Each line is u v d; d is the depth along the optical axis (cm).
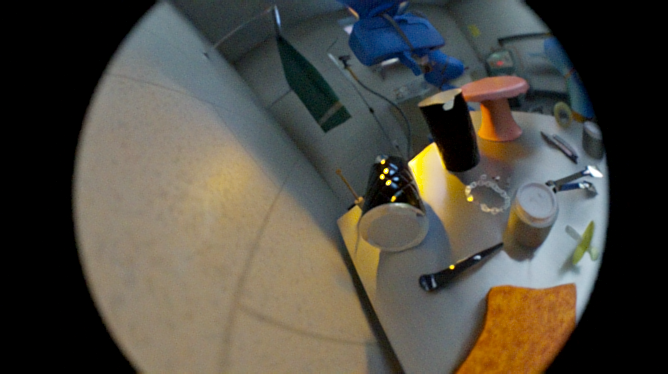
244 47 84.7
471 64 146.5
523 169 11.8
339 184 174.4
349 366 7.0
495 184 14.7
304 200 34.0
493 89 12.3
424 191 25.7
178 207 5.3
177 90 7.6
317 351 6.7
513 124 15.1
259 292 7.4
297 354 5.5
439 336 8.3
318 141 152.7
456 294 10.5
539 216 5.3
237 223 10.0
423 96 100.0
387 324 12.6
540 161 9.1
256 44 92.2
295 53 48.5
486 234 12.4
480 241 12.5
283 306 8.2
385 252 21.4
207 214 7.5
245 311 5.5
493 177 15.6
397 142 172.5
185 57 9.8
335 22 100.5
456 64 39.2
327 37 108.9
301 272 13.4
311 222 27.7
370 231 18.6
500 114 16.1
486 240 12.0
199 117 11.2
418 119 128.7
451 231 16.5
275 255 11.8
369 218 17.2
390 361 10.6
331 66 125.3
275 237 13.8
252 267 8.5
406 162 24.4
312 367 5.2
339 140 157.3
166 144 5.6
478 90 15.7
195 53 14.7
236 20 43.8
